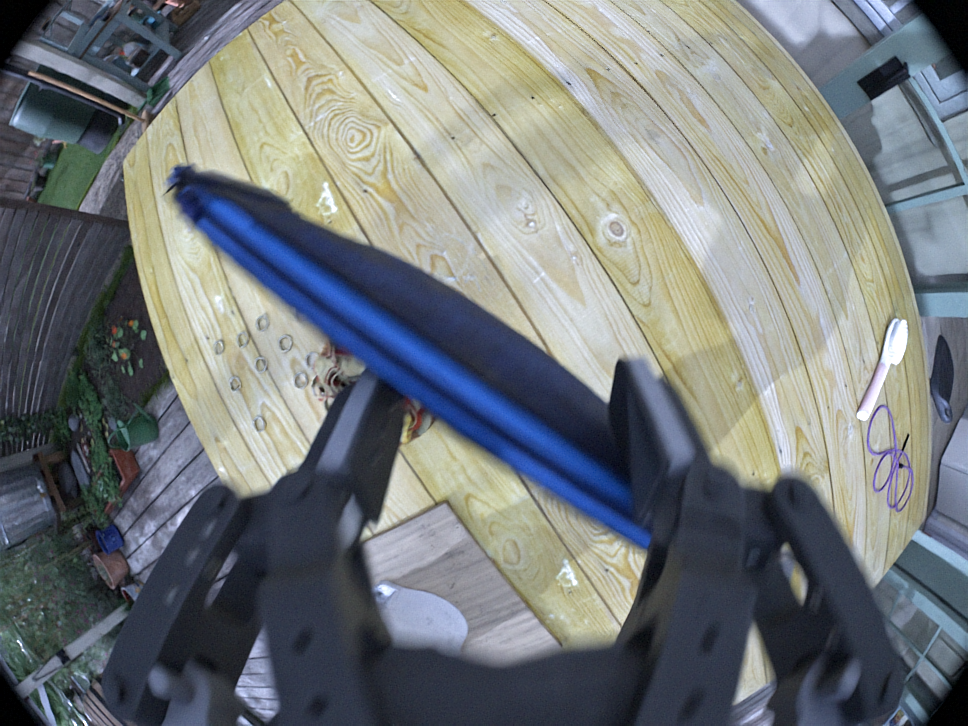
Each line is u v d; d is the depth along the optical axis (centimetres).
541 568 43.6
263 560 5.8
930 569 44.8
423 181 40.0
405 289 9.5
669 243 38.4
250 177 41.6
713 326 38.9
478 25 36.7
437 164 39.7
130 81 105.1
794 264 36.7
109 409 154.0
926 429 34.8
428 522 43.0
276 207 9.6
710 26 32.7
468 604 43.9
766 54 31.9
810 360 37.8
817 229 35.5
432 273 41.0
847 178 33.2
